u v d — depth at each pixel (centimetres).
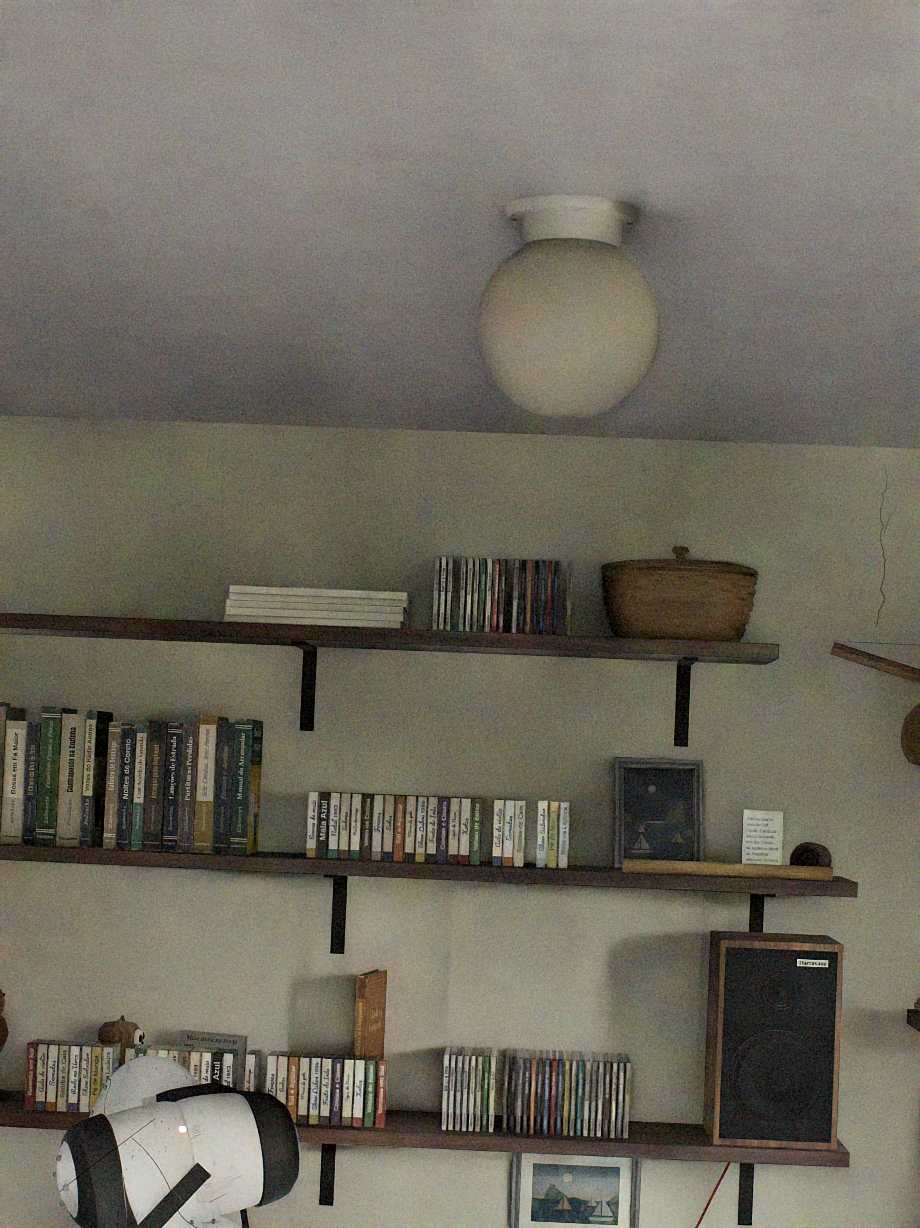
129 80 209.6
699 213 250.6
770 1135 387.5
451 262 280.4
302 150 231.6
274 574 421.3
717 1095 388.5
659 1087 413.6
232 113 219.2
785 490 419.1
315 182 244.2
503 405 389.3
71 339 343.6
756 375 349.8
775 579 418.2
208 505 422.5
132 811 399.8
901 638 416.8
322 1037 416.1
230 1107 216.5
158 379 377.1
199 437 423.3
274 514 422.0
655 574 397.2
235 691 420.3
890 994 413.1
